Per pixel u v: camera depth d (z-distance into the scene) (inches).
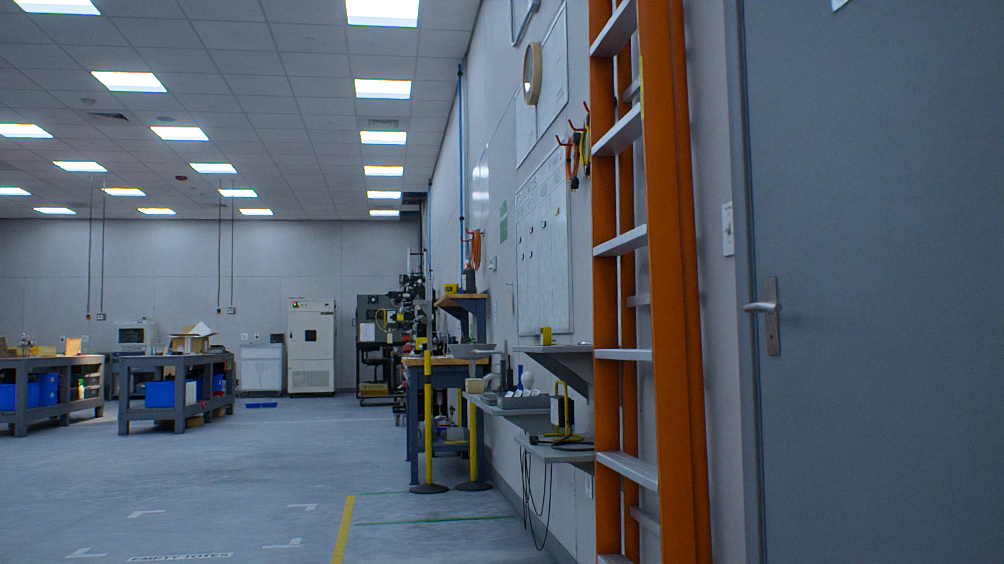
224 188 483.13
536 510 147.49
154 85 296.23
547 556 133.13
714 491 67.24
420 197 529.59
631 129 76.20
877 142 44.68
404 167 434.76
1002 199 35.50
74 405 378.71
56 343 573.24
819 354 50.90
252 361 558.32
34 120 331.42
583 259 111.58
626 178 86.64
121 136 359.90
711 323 67.77
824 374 50.32
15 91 293.53
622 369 86.25
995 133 35.87
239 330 594.61
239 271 598.07
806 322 52.48
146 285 586.55
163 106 316.47
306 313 552.49
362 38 250.45
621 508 94.03
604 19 87.69
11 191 479.16
